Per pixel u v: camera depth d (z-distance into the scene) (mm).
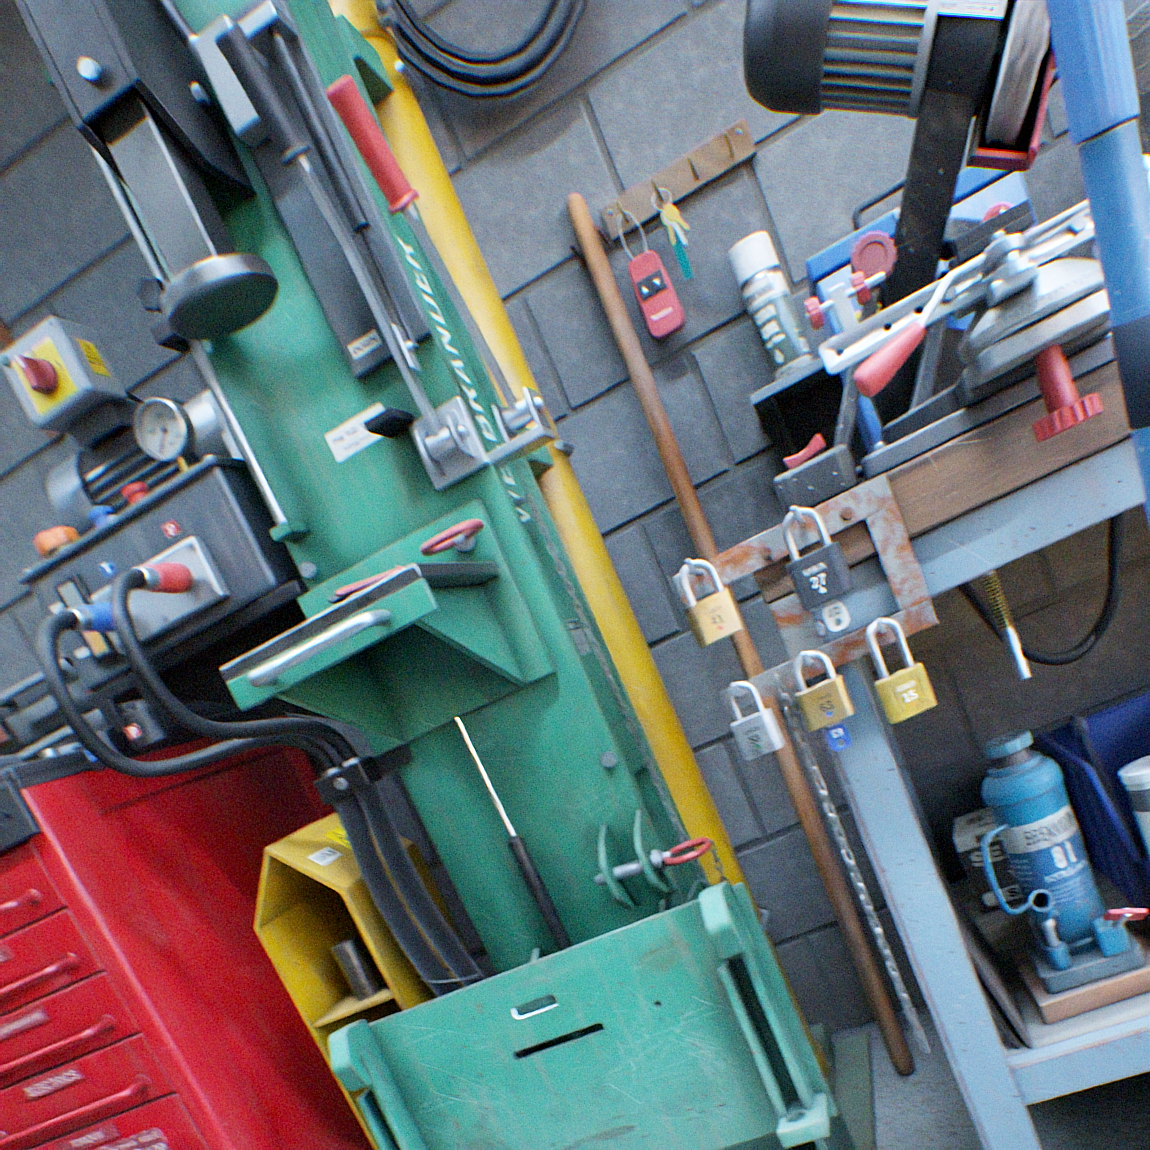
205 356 1260
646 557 1789
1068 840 1206
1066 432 948
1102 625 1224
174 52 1142
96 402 1413
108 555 1375
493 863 1431
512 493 1358
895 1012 1960
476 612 1241
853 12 878
